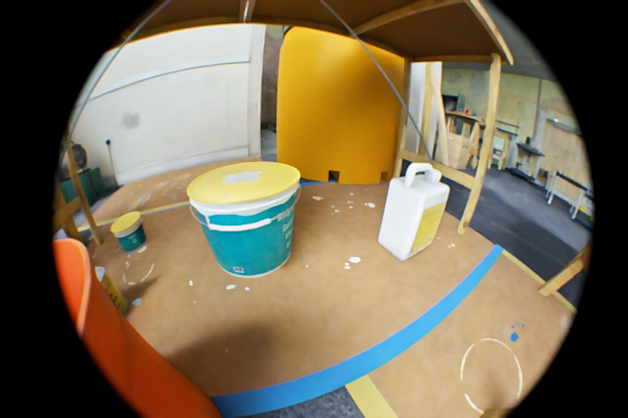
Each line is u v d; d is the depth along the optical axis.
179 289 0.383
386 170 1.117
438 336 0.315
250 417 0.172
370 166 1.056
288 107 1.009
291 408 0.200
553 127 2.107
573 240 0.603
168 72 0.905
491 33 0.222
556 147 2.196
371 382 0.245
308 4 0.352
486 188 1.400
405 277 0.486
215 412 0.149
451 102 5.932
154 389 0.068
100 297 0.068
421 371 0.251
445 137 1.520
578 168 1.667
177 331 0.282
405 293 0.436
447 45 0.454
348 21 0.462
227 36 0.984
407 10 0.294
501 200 1.155
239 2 0.289
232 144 1.522
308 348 0.311
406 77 0.728
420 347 0.299
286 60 0.886
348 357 0.296
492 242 0.628
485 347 0.256
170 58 0.852
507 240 0.639
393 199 0.519
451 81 4.836
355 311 0.395
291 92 0.949
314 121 0.954
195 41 0.879
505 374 0.178
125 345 0.069
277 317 0.370
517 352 0.209
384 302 0.415
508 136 2.709
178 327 0.291
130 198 0.840
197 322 0.318
